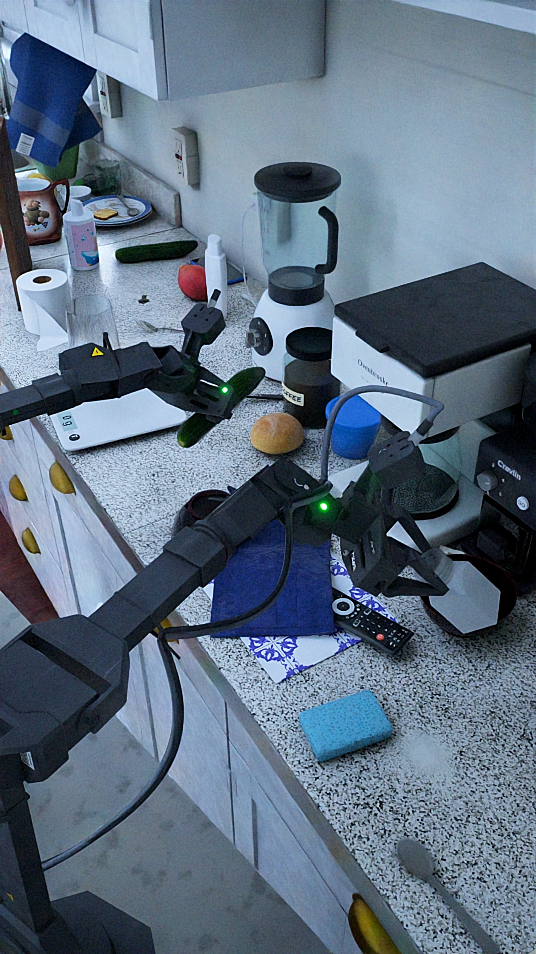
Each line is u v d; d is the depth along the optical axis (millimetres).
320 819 926
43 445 1673
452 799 935
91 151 2555
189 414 1532
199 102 1924
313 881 1095
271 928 928
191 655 1243
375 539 832
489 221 1277
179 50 1344
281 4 1393
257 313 1581
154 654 1479
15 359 1692
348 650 1101
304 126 1605
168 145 2133
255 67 1426
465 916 831
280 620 1128
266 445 1406
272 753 994
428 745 988
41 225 2091
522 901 847
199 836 1012
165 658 735
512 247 1254
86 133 2187
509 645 1105
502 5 834
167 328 1771
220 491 1264
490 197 1259
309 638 1114
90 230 1965
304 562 1192
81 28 1539
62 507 1716
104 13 1453
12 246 1763
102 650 672
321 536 838
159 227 2215
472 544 1232
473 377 1068
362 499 842
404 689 1052
